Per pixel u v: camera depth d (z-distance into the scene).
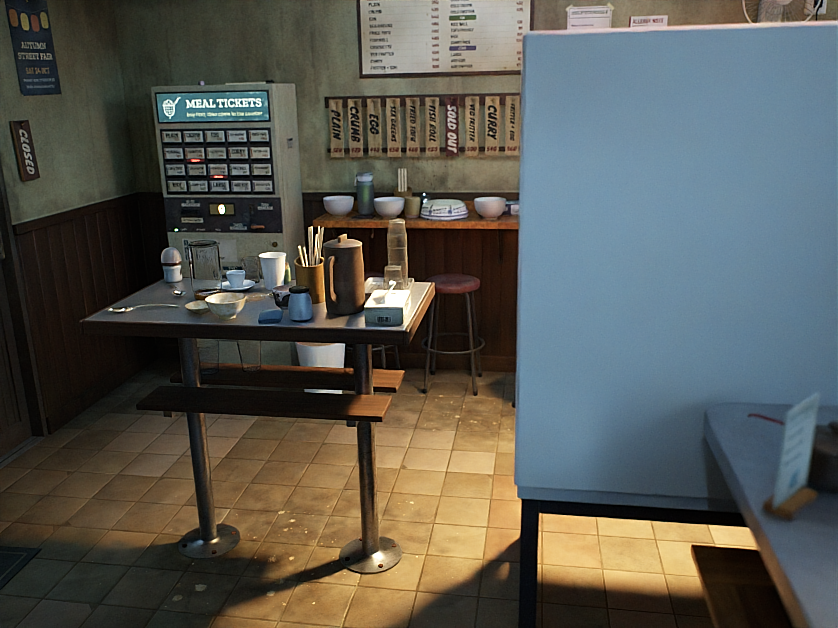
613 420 1.565
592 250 1.473
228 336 2.181
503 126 3.922
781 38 1.316
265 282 2.548
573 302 1.509
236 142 3.784
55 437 3.597
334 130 4.043
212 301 2.256
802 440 1.093
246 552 2.666
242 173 3.818
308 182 4.177
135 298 2.478
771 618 1.349
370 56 3.917
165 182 3.910
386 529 2.786
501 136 3.938
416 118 3.956
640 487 1.598
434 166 4.039
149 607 2.393
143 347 4.481
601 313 1.506
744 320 1.464
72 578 2.545
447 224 3.770
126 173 4.248
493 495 3.002
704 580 1.456
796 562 0.984
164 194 3.929
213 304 2.181
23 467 3.314
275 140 3.752
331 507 2.941
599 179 1.433
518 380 1.581
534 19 3.752
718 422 1.392
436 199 4.068
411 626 2.282
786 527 1.061
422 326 4.307
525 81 1.405
